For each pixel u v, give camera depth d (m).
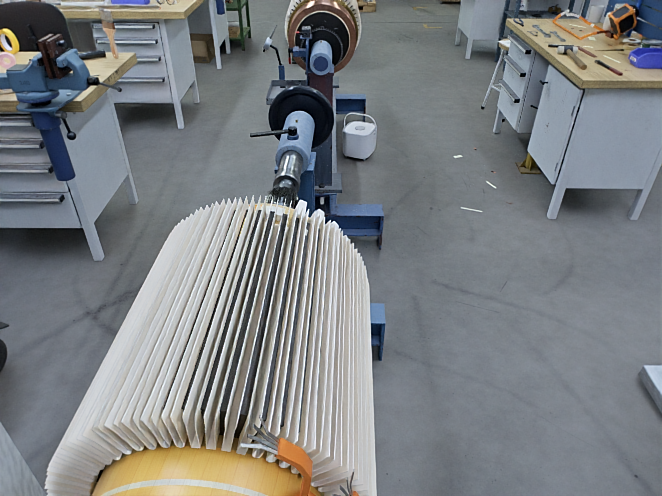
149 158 3.476
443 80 4.838
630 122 2.524
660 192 3.112
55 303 2.288
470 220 2.852
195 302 0.624
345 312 0.728
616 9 3.152
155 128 3.894
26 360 2.017
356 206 2.572
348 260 0.823
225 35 5.336
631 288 2.380
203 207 2.959
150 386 0.531
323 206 2.572
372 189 3.135
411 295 2.337
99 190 2.519
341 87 4.670
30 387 1.910
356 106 3.925
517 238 2.710
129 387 0.534
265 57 5.450
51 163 2.064
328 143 2.322
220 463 0.509
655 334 2.140
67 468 0.555
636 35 4.172
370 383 0.725
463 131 3.860
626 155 2.630
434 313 2.241
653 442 1.729
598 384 1.927
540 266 2.514
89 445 0.530
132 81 3.623
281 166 1.273
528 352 2.057
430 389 1.907
